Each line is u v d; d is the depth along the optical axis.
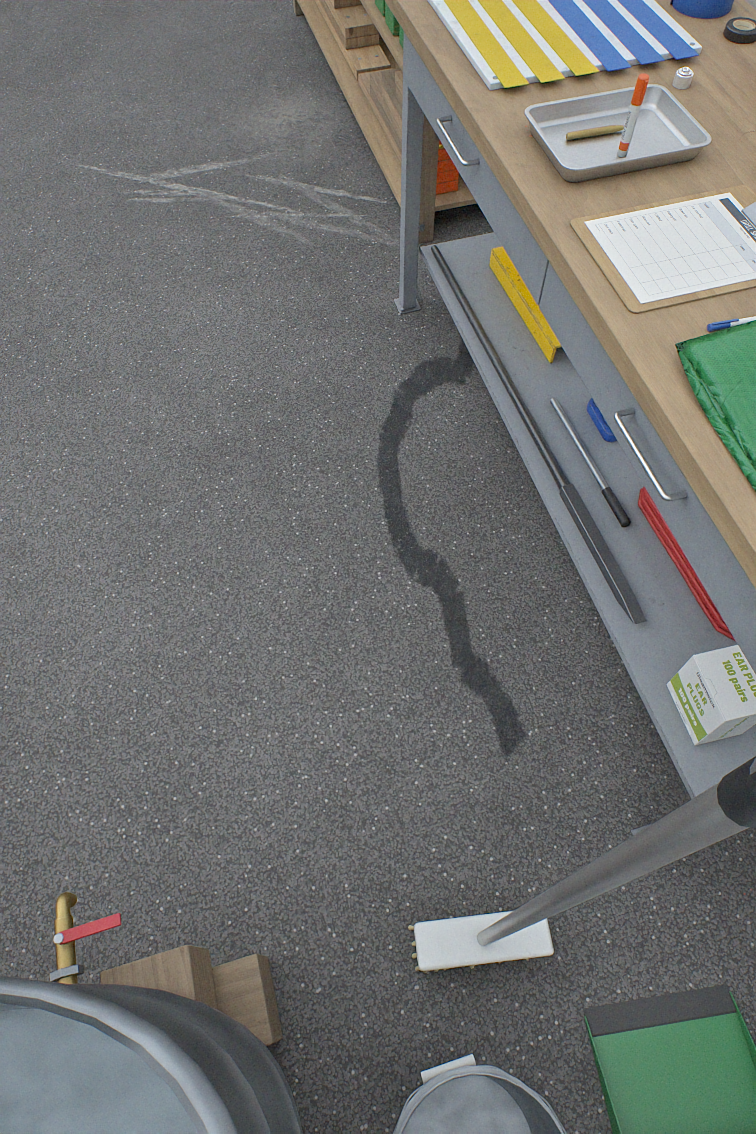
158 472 2.008
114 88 3.018
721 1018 1.347
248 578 1.836
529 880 1.474
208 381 2.178
